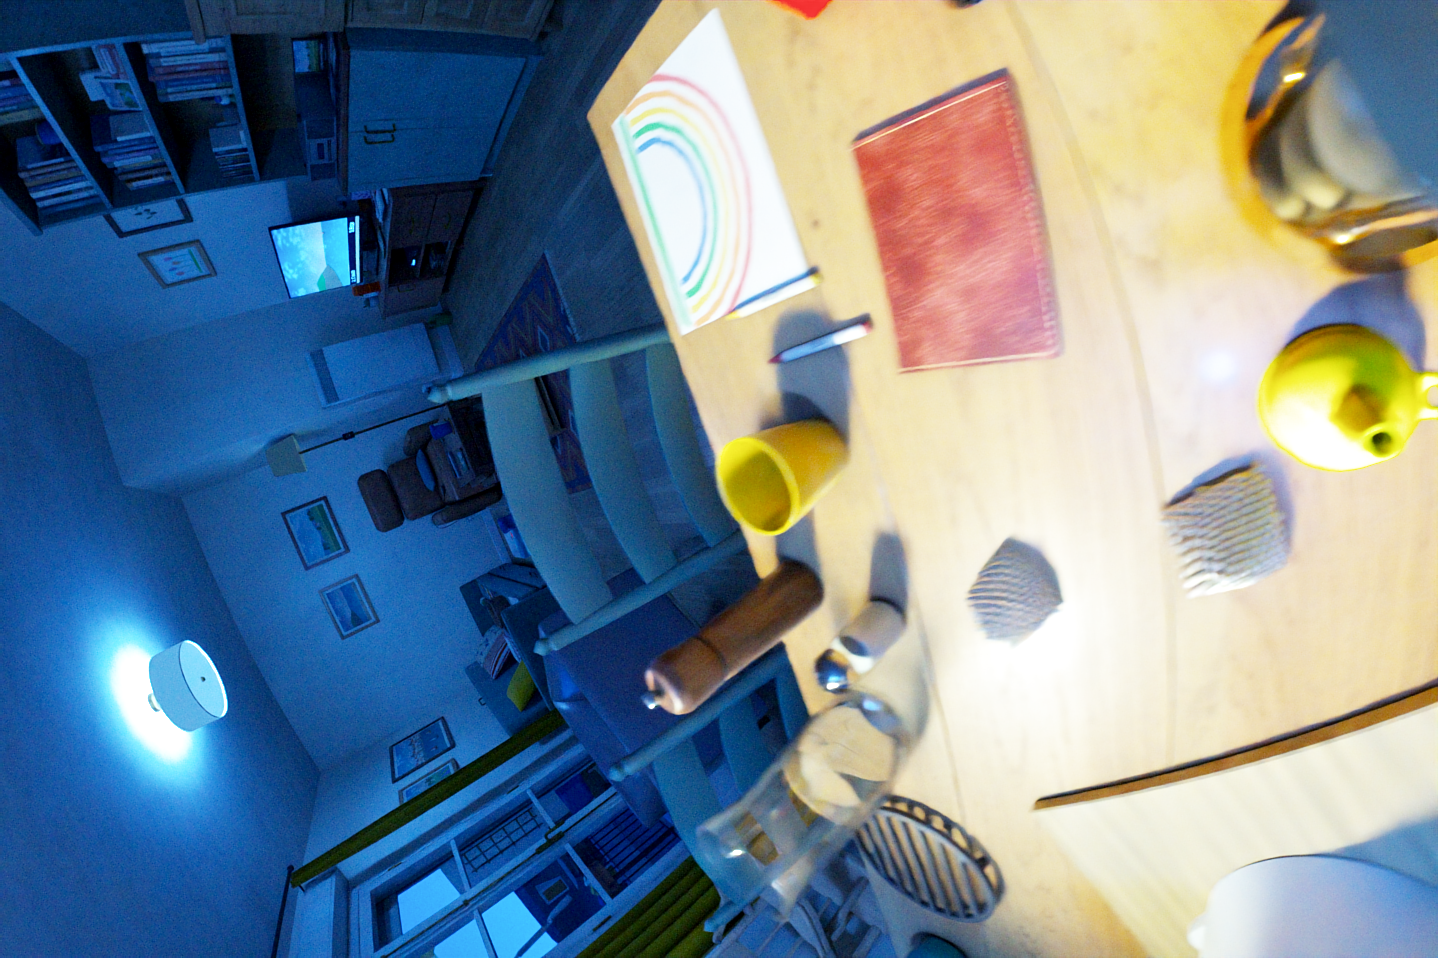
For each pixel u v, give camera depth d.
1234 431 0.168
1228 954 0.168
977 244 0.222
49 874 0.727
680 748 0.659
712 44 0.283
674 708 0.334
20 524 1.182
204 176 1.354
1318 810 0.157
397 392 3.373
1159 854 0.236
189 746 1.806
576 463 2.568
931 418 0.287
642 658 1.489
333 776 3.323
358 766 3.395
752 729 0.736
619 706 1.365
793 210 0.299
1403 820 0.124
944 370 0.269
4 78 0.585
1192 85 0.131
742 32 0.265
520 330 2.505
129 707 1.482
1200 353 0.170
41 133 0.787
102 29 0.666
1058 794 0.301
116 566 1.813
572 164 1.642
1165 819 0.229
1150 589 0.219
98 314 1.806
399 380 3.254
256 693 2.987
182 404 2.407
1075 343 0.211
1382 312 0.111
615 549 2.620
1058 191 0.189
